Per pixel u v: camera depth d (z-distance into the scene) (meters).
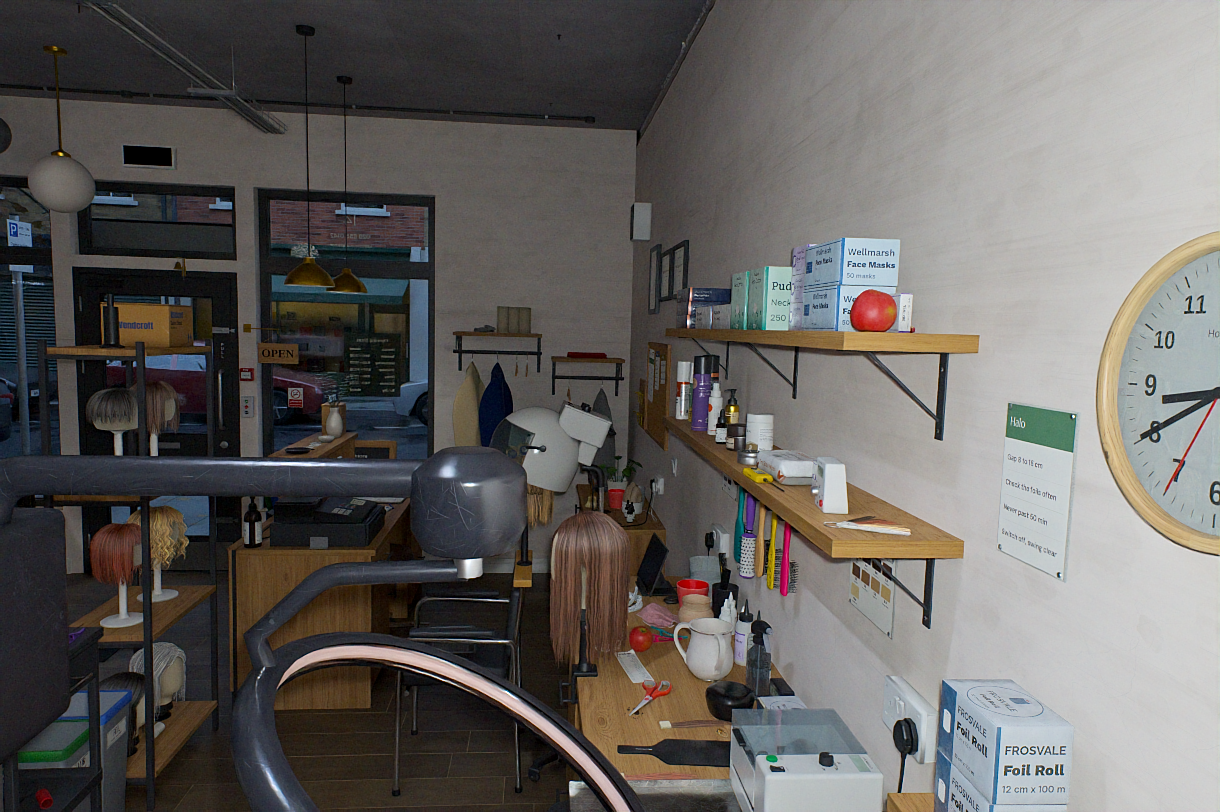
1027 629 1.127
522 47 4.160
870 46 1.703
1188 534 0.801
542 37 4.009
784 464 1.703
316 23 3.924
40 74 4.956
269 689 0.844
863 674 1.674
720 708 1.931
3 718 0.836
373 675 3.956
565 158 5.806
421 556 5.543
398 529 5.037
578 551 2.074
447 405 5.920
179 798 3.156
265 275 5.819
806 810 1.431
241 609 3.809
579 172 5.824
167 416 3.335
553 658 4.534
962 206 1.319
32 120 5.511
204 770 3.349
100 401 2.999
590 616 2.090
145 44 3.555
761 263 2.493
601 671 2.210
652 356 4.710
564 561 2.090
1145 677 0.914
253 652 0.877
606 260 5.903
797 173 2.163
